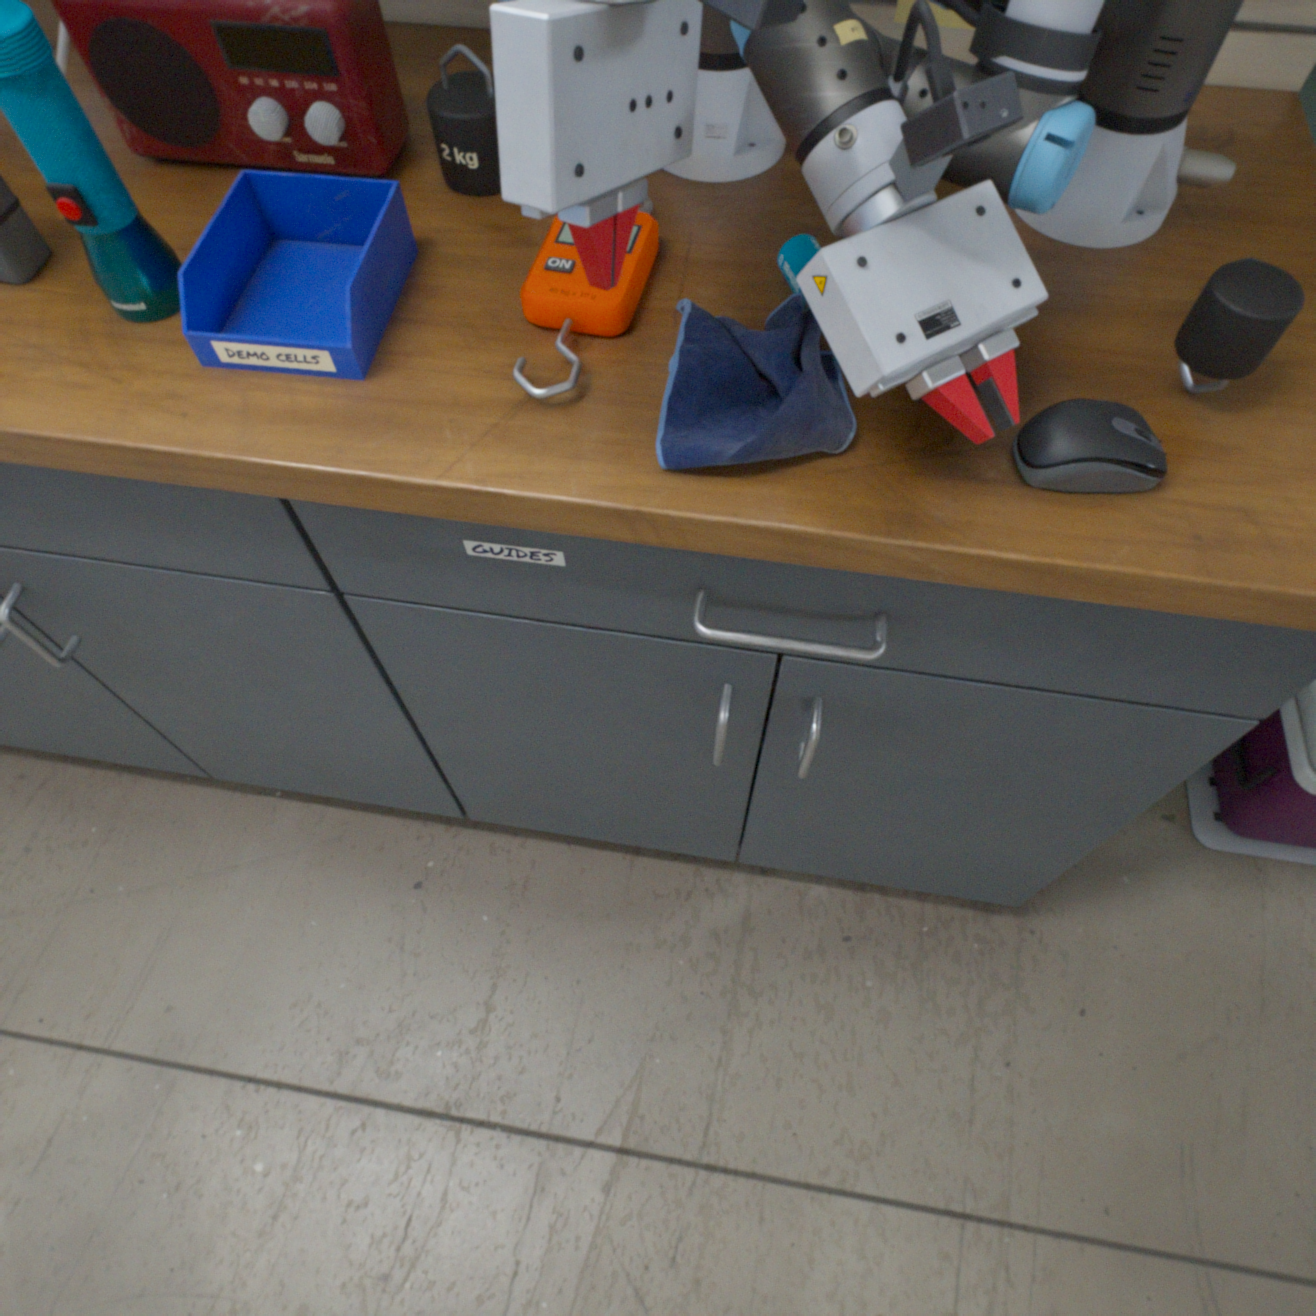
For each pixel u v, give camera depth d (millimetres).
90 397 650
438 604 789
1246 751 1358
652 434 627
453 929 1341
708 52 703
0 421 639
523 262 722
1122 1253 1132
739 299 698
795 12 399
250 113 719
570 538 672
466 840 1411
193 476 645
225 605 858
